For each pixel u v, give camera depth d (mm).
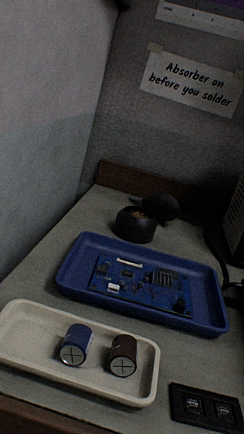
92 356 348
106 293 442
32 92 444
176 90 763
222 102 757
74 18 506
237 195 709
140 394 321
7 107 393
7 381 302
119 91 782
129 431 289
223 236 741
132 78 770
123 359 325
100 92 789
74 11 498
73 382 300
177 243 649
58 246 529
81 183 864
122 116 799
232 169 799
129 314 426
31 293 415
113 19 712
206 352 400
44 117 510
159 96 773
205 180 816
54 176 647
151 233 609
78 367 332
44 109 501
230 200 802
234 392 356
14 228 529
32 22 389
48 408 290
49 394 301
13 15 347
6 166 437
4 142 412
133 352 332
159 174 828
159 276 503
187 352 392
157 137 802
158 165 822
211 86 750
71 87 587
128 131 807
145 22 731
